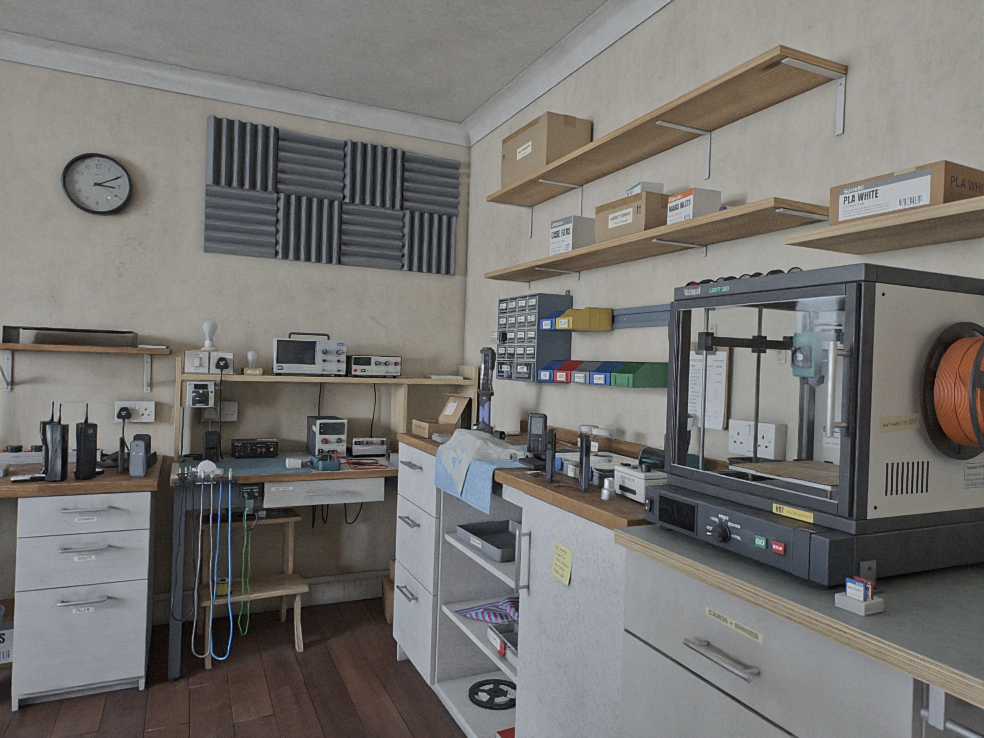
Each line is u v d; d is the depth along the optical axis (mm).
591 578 1367
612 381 1966
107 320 2787
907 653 705
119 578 2274
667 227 1702
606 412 2287
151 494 2368
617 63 2286
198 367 2699
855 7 1470
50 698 2238
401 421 3116
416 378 3183
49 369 2704
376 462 2839
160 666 2502
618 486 1485
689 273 1928
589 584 1373
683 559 1020
